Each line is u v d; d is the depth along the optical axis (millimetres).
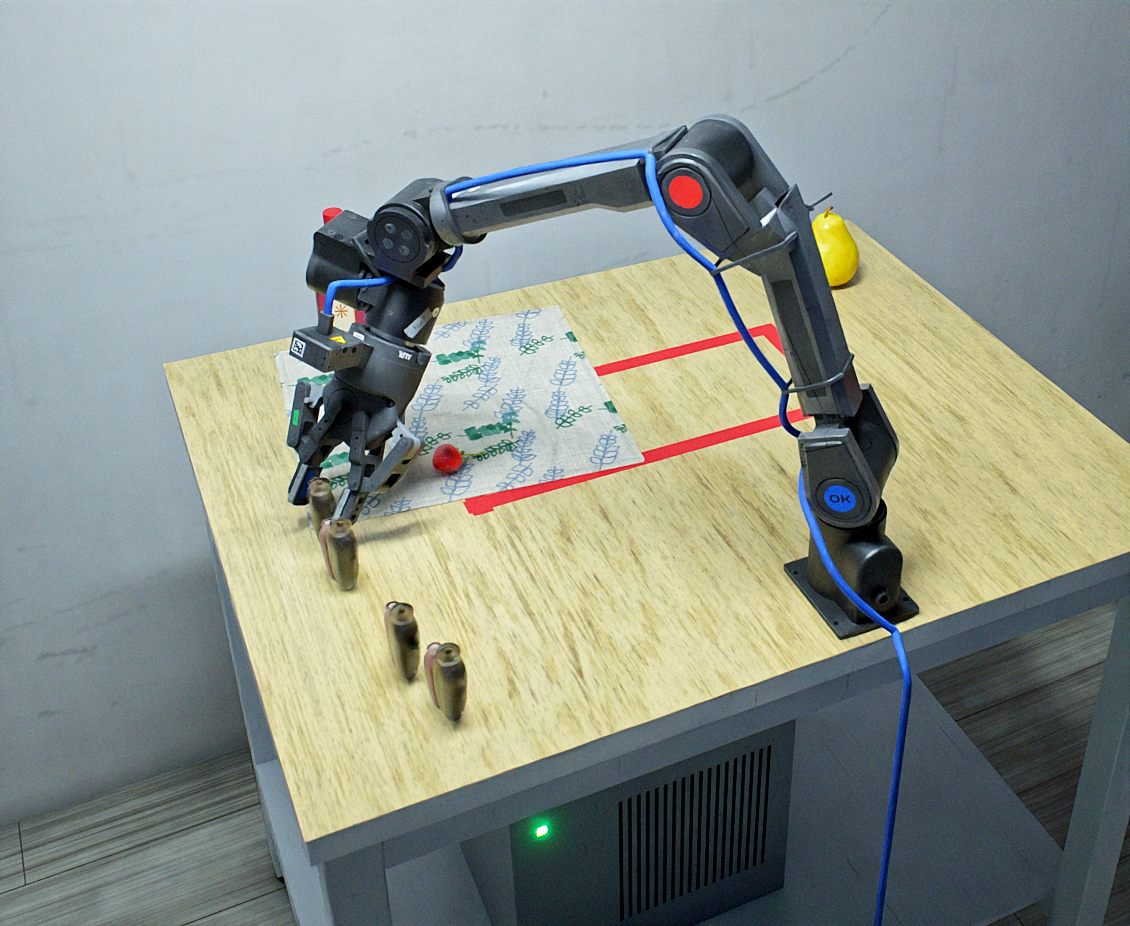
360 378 1217
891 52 2050
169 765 2036
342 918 1061
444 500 1326
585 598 1217
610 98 1868
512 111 1810
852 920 1593
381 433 1233
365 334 1220
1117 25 2233
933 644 1238
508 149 1832
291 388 1480
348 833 1009
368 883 1056
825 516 1161
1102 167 2367
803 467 1147
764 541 1288
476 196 1152
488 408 1458
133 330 1709
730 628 1190
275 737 1074
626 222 1971
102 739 1962
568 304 1647
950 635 1226
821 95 2027
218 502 1316
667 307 1647
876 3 1997
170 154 1632
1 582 1781
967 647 1263
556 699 1115
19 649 1837
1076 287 2477
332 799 1026
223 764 2055
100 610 1866
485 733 1083
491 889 1531
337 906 1053
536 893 1431
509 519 1306
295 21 1628
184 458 1820
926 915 1602
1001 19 2117
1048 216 2361
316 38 1649
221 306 1748
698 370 1533
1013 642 2315
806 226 1092
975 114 2180
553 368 1527
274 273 1760
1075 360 2568
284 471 1359
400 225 1173
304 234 1755
